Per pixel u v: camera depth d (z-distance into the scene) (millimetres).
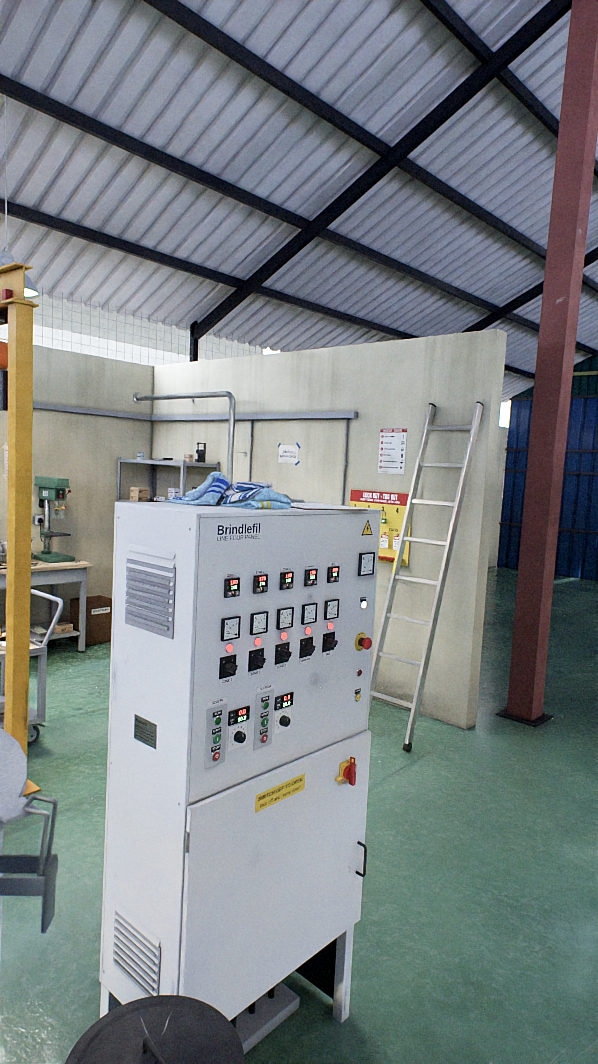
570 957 2660
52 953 2537
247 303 7649
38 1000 2325
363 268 7618
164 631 1685
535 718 5169
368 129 5661
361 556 2071
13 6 4050
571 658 7034
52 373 6493
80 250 6137
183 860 1675
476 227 7471
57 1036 2190
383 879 3074
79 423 6748
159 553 1687
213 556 1643
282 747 1906
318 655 1982
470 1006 2390
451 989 2459
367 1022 2296
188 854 1663
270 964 1937
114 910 1892
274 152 5612
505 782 4105
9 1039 2174
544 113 5983
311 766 1983
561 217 4835
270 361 6114
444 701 5021
